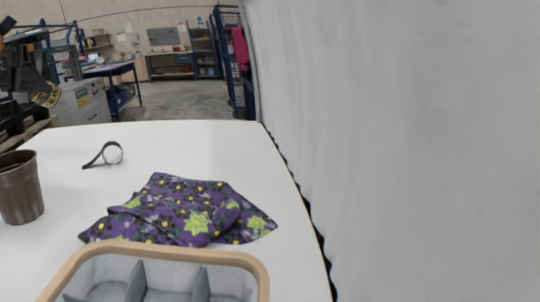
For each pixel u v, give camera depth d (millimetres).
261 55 795
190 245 487
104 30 8065
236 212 499
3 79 545
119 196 772
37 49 694
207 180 691
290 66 488
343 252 255
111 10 7564
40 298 386
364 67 145
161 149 997
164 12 6839
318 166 406
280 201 542
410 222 84
